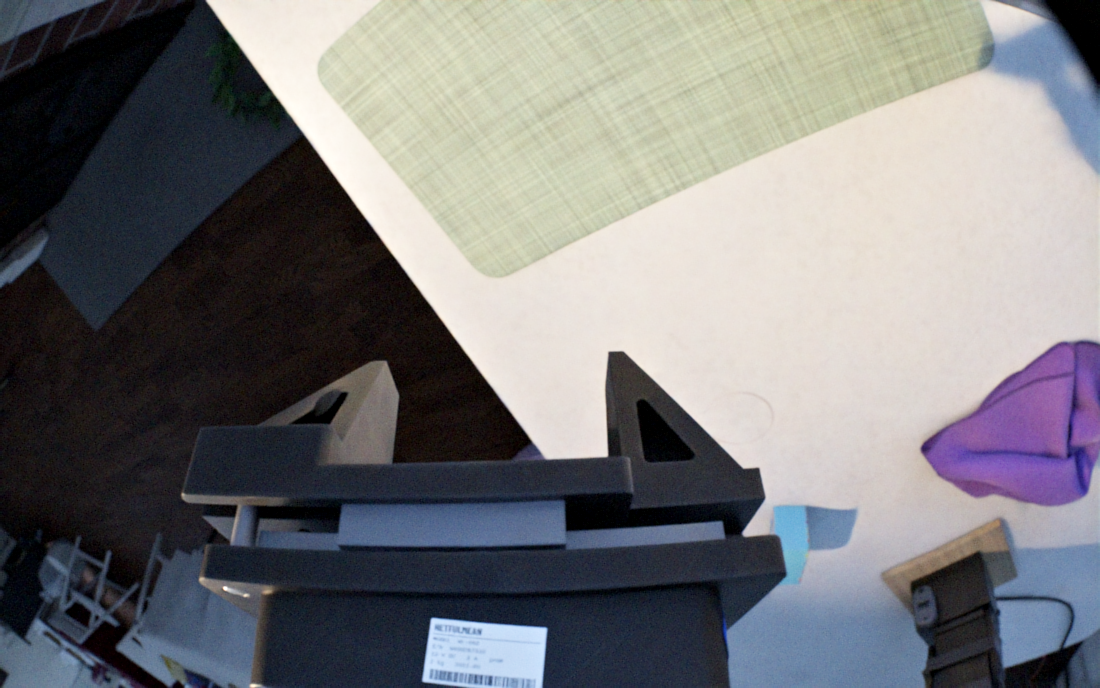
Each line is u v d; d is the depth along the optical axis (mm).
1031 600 542
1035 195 255
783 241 344
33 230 1364
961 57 220
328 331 1535
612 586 90
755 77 276
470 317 447
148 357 1821
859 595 594
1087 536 438
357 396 136
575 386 471
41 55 571
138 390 1985
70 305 1739
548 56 298
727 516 130
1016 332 325
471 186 369
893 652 684
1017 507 440
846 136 284
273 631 91
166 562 2098
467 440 1710
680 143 317
